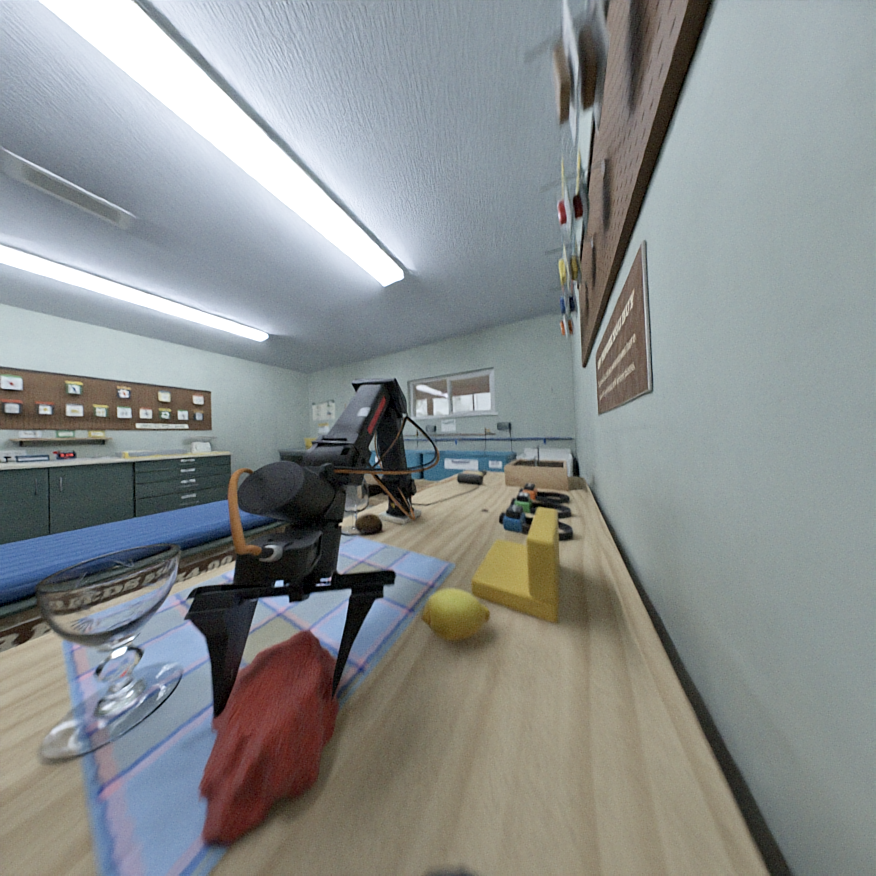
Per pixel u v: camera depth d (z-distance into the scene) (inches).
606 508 26.49
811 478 4.29
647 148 9.54
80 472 77.74
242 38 27.91
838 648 3.97
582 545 17.39
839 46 3.60
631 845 4.75
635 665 8.40
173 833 5.00
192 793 5.55
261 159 38.47
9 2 25.34
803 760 4.67
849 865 3.95
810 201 4.10
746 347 5.64
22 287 71.63
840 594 3.91
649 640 9.39
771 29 4.67
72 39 27.74
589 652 8.93
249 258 61.95
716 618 7.27
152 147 38.10
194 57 29.23
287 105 33.61
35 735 6.74
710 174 6.66
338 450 11.51
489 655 8.90
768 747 5.51
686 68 7.45
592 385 33.80
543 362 95.44
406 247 59.38
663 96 8.06
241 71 30.42
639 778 5.67
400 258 63.02
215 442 127.42
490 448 106.66
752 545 5.73
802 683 4.62
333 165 41.14
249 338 111.25
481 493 33.27
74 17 25.28
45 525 72.18
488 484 39.13
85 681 8.21
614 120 13.94
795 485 4.59
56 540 42.87
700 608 8.15
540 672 8.22
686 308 8.20
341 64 30.01
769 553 5.25
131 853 4.76
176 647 9.48
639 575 15.09
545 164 41.65
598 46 10.41
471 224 53.25
